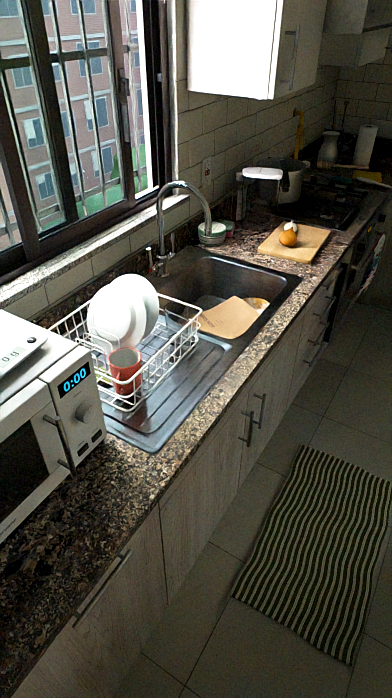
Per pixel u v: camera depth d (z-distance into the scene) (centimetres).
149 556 111.9
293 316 142.5
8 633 71.4
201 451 119.6
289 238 173.8
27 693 79.8
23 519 84.9
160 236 151.9
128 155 146.2
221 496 156.4
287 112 238.8
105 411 110.0
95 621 95.8
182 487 116.0
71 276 137.1
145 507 89.1
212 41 140.9
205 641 149.8
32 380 78.6
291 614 155.7
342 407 235.5
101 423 97.6
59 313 134.3
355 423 226.7
